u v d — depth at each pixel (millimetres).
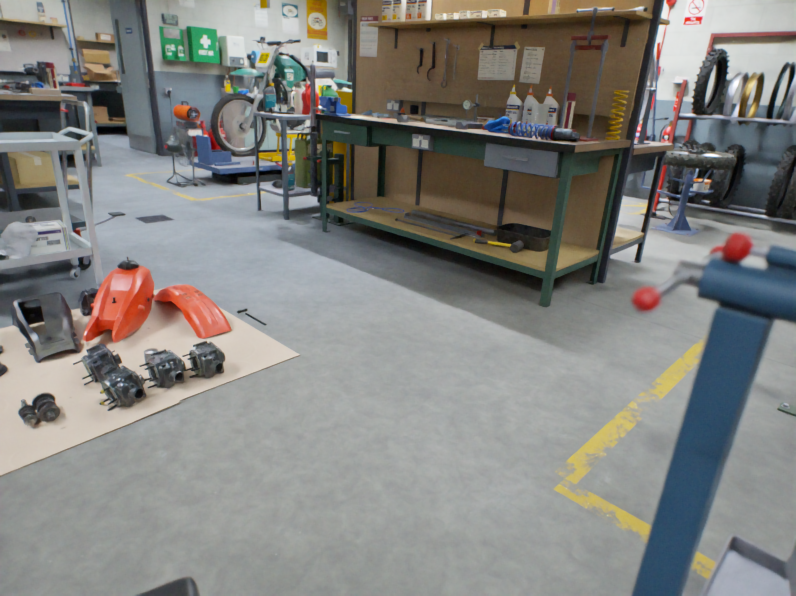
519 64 3485
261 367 2236
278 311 2791
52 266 3236
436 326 2721
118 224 4184
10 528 1408
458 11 3751
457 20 3509
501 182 3832
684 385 2293
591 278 3491
